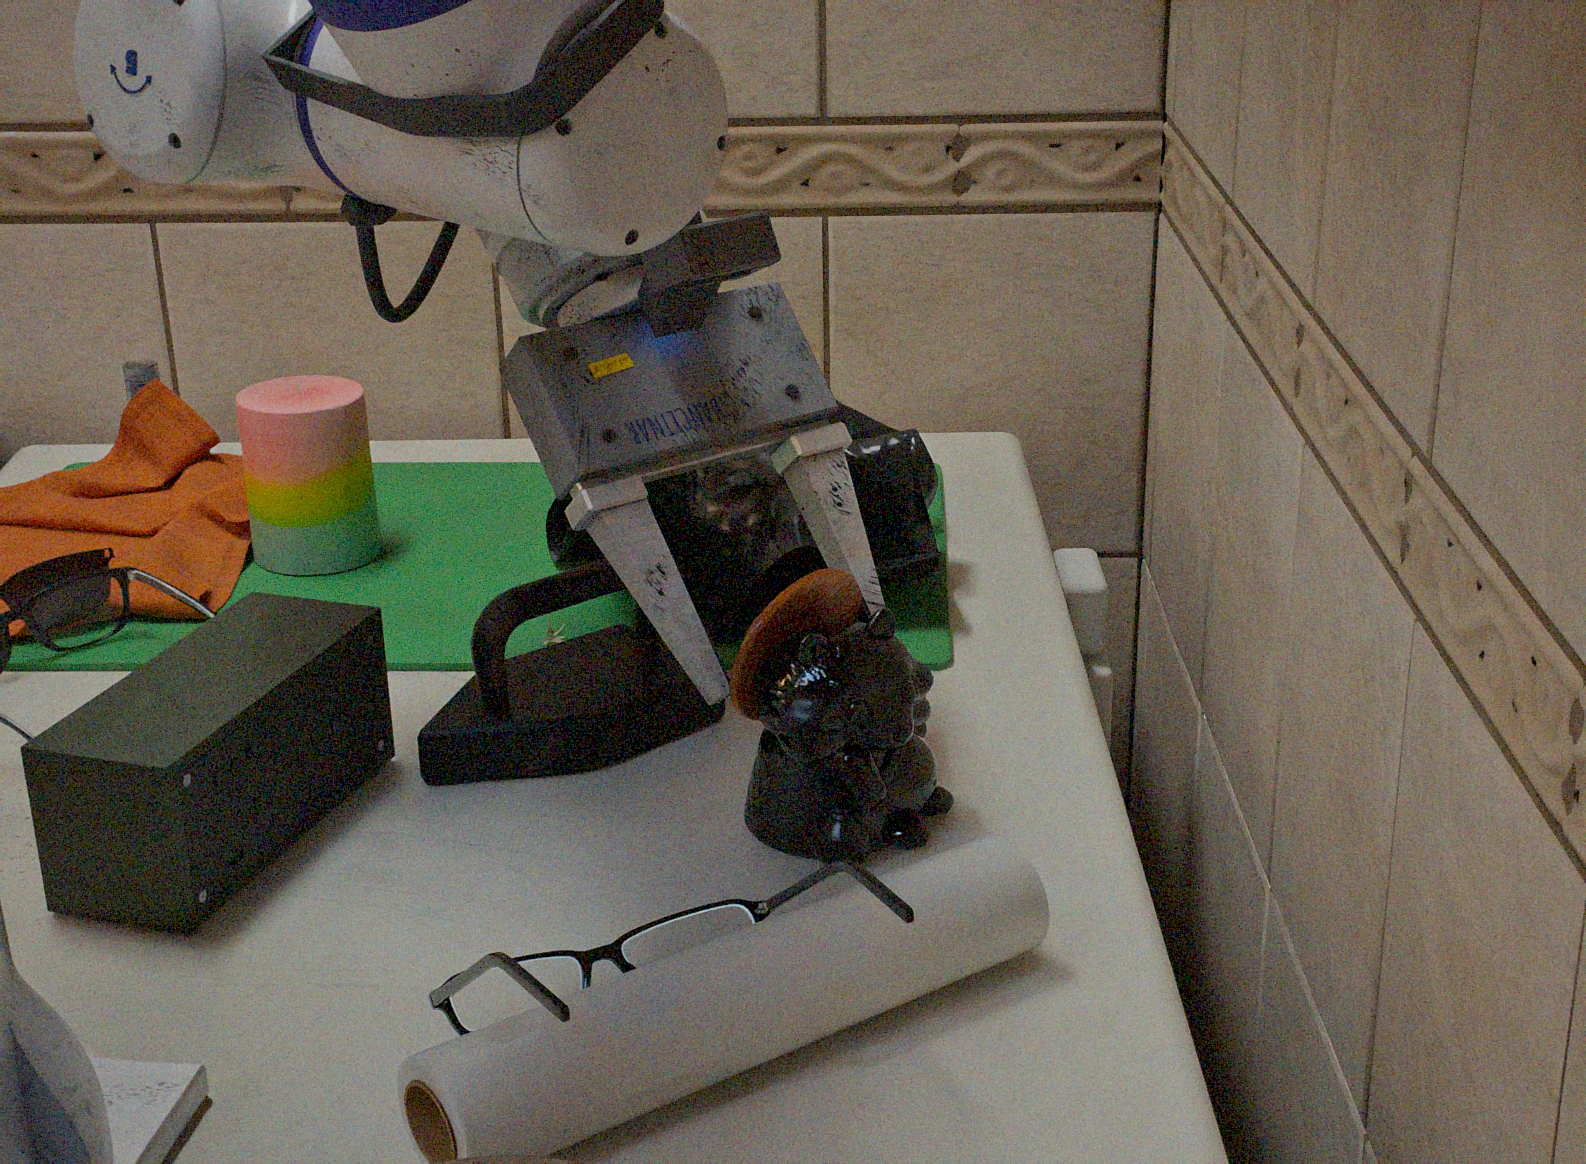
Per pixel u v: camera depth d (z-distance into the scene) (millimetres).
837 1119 837
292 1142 830
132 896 955
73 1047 786
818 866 1003
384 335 1535
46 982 928
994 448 1496
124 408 1428
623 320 1043
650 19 862
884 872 998
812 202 1502
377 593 1275
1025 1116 838
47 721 1144
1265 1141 1218
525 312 1061
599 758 1083
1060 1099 847
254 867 994
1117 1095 849
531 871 1002
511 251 1046
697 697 1114
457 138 866
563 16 843
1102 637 1327
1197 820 1402
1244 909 1259
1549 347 737
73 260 1511
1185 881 1451
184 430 1422
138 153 950
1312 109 1062
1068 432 1571
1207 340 1338
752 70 1467
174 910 951
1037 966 929
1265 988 1208
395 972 930
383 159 910
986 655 1202
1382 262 941
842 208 1506
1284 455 1133
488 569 1305
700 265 966
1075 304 1534
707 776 1081
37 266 1513
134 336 1533
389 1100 852
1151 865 1590
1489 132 797
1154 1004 903
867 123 1484
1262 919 1211
